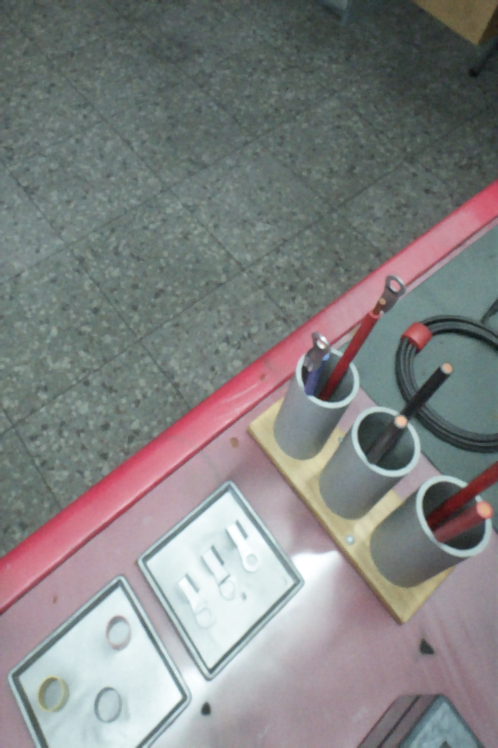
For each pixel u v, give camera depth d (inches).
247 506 17.35
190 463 18.38
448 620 16.48
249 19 84.49
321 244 63.31
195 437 18.81
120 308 58.18
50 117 72.29
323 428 16.15
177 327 57.27
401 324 21.20
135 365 54.97
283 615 16.35
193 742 14.91
